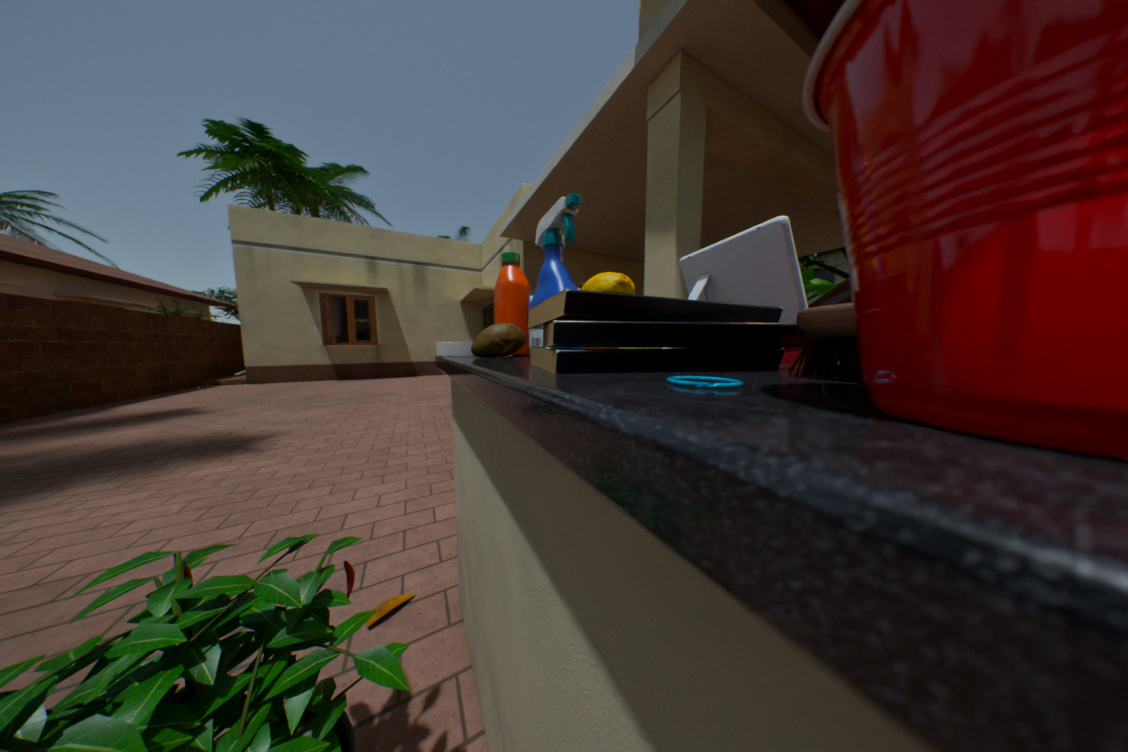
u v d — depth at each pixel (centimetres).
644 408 7.8
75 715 22.9
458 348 48.9
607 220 330.4
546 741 20.4
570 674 16.4
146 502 110.4
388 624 61.3
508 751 30.8
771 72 152.0
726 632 7.8
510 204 432.3
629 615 11.4
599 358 17.6
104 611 64.7
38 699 17.1
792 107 174.5
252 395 357.2
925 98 5.1
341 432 199.6
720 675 8.0
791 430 5.7
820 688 6.0
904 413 6.2
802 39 139.7
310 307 492.7
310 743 21.0
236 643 26.8
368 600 67.1
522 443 21.9
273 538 89.1
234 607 25.3
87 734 17.0
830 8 130.2
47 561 80.0
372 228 524.4
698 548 5.2
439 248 579.4
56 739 16.7
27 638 58.8
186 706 21.3
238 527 94.7
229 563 78.9
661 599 9.8
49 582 72.8
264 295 464.4
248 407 285.4
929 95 5.0
